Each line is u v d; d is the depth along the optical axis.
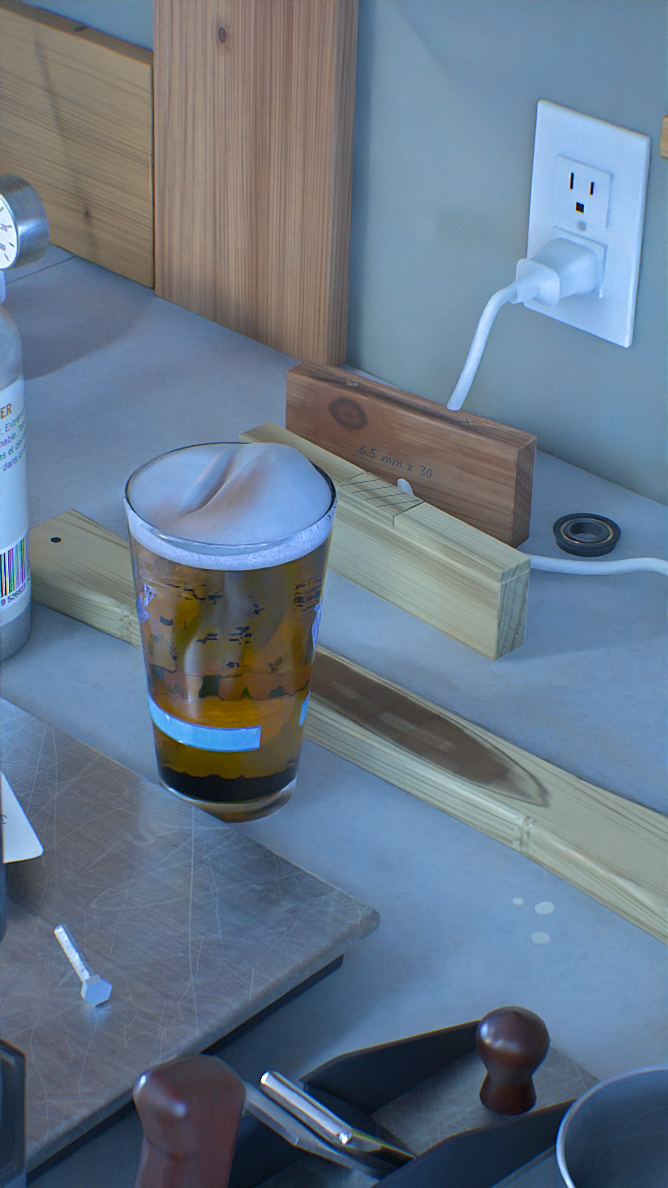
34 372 1.568
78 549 1.367
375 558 1.365
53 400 1.541
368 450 1.438
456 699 1.301
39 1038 1.037
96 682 1.305
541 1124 1.028
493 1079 1.052
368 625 1.353
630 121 1.383
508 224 1.465
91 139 1.638
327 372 1.448
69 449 1.494
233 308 1.608
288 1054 1.088
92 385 1.557
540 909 1.169
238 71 1.531
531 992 1.123
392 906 1.168
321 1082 1.020
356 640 1.342
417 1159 0.980
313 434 1.455
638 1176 0.972
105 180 1.644
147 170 1.614
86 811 1.158
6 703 1.224
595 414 1.473
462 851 1.202
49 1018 1.047
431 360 1.542
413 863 1.193
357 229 1.544
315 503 1.147
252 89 1.529
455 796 1.212
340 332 1.570
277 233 1.558
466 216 1.483
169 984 1.066
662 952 1.147
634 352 1.438
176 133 1.585
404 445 1.423
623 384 1.451
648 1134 0.964
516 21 1.409
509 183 1.453
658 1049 1.096
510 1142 1.018
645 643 1.347
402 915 1.163
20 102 1.671
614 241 1.412
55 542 1.372
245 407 1.540
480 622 1.325
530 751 1.267
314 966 1.083
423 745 1.231
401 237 1.523
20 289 1.658
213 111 1.557
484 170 1.462
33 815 1.155
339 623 1.354
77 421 1.521
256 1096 0.962
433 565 1.335
